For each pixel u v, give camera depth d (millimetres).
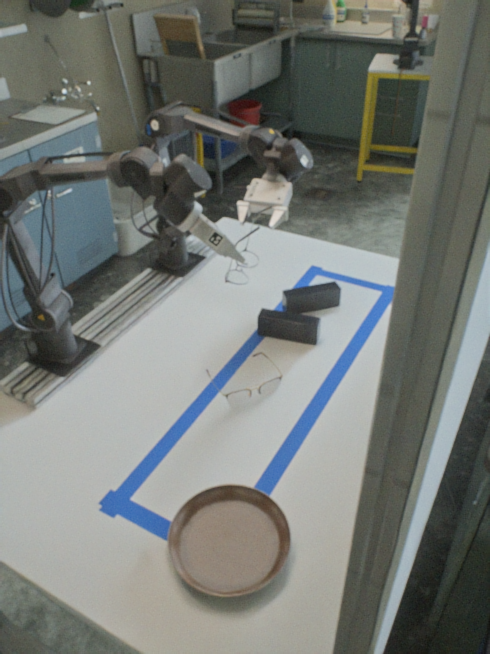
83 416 1185
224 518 974
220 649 808
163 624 838
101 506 1005
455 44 195
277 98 4736
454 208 228
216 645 812
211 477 1051
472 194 221
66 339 1254
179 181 947
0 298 2532
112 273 3180
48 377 1241
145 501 1012
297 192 4019
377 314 1455
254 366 1302
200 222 990
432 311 259
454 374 280
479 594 1273
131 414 1187
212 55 3993
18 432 1153
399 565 380
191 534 950
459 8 189
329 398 1212
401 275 256
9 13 2845
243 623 836
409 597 1663
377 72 3656
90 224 2909
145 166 940
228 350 1351
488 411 2261
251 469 1064
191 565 905
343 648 486
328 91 4484
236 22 4284
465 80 206
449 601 1322
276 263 1674
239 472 1059
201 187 944
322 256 1701
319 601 860
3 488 1041
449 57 199
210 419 1170
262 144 1247
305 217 3695
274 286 1573
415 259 248
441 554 1771
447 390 279
